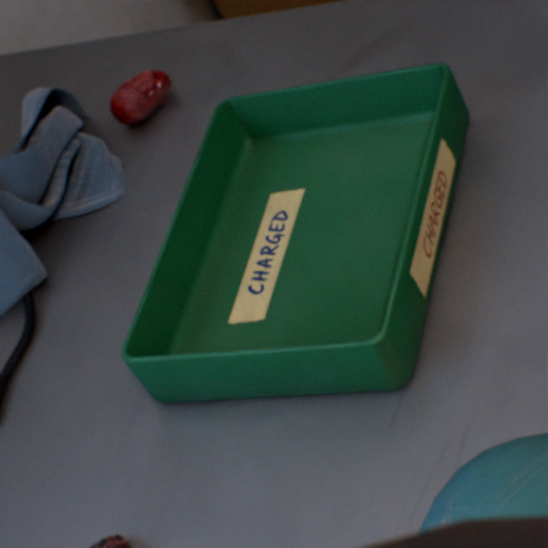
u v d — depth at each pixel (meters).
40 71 1.026
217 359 0.692
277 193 0.813
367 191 0.782
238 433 0.705
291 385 0.695
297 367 0.681
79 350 0.798
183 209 0.784
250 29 0.949
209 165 0.815
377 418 0.674
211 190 0.814
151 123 0.922
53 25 1.205
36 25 1.185
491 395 0.655
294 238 0.781
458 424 0.652
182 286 0.776
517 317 0.681
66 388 0.781
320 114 0.823
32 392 0.790
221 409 0.721
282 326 0.737
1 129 0.994
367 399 0.685
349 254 0.754
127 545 0.677
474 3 0.865
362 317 0.718
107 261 0.842
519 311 0.683
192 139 0.891
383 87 0.795
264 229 0.796
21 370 0.807
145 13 1.330
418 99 0.795
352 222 0.770
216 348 0.747
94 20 1.258
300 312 0.739
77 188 0.896
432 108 0.798
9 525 0.727
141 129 0.922
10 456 0.762
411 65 0.849
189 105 0.918
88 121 0.955
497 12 0.850
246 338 0.743
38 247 0.881
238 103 0.832
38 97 0.899
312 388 0.692
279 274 0.766
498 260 0.711
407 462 0.649
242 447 0.697
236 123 0.844
